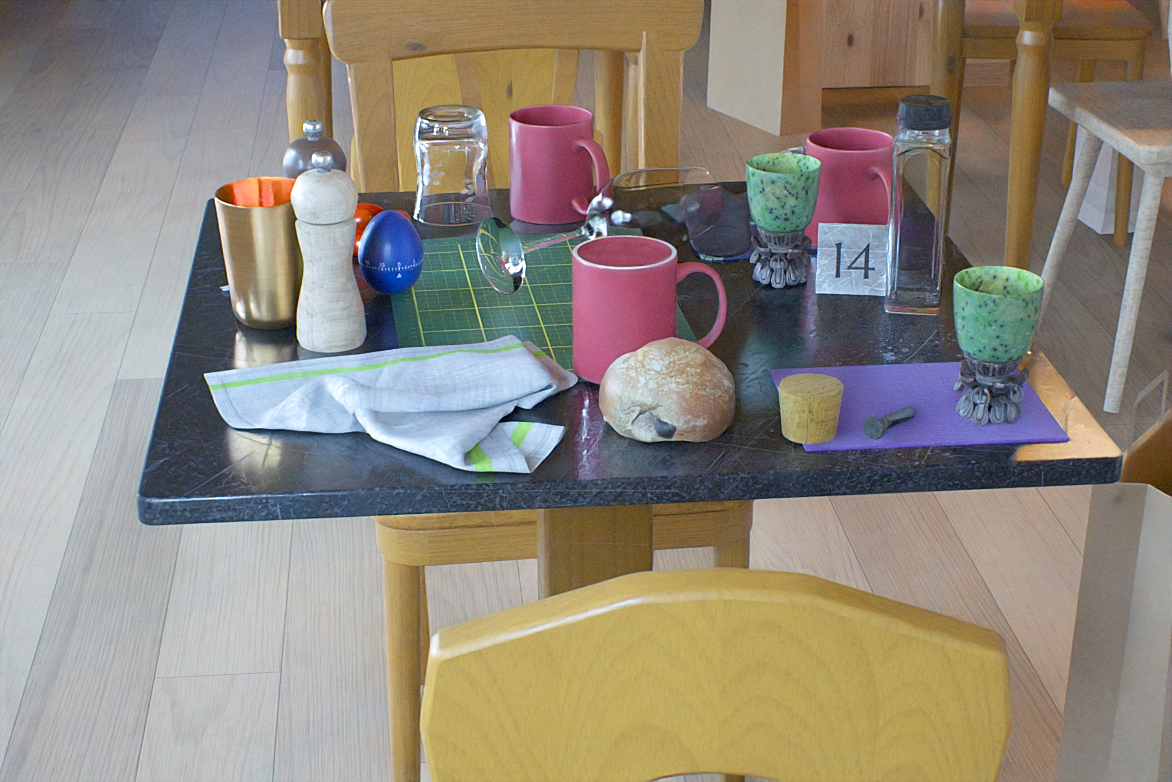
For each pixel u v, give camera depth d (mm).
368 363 1672
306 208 1655
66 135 5040
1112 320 3870
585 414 1581
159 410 1590
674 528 2159
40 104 5306
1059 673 2693
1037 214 4457
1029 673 2693
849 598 1094
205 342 1720
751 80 5081
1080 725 2383
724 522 2167
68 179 4706
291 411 1555
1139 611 2309
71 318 3891
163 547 3027
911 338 1725
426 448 1498
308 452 1518
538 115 2038
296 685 2669
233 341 1722
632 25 2399
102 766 2497
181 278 4094
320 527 3086
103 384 3595
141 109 5259
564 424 1564
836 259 1824
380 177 2393
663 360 1526
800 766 1145
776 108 5009
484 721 1129
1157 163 3314
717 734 1133
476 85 2404
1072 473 1508
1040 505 3149
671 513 2145
